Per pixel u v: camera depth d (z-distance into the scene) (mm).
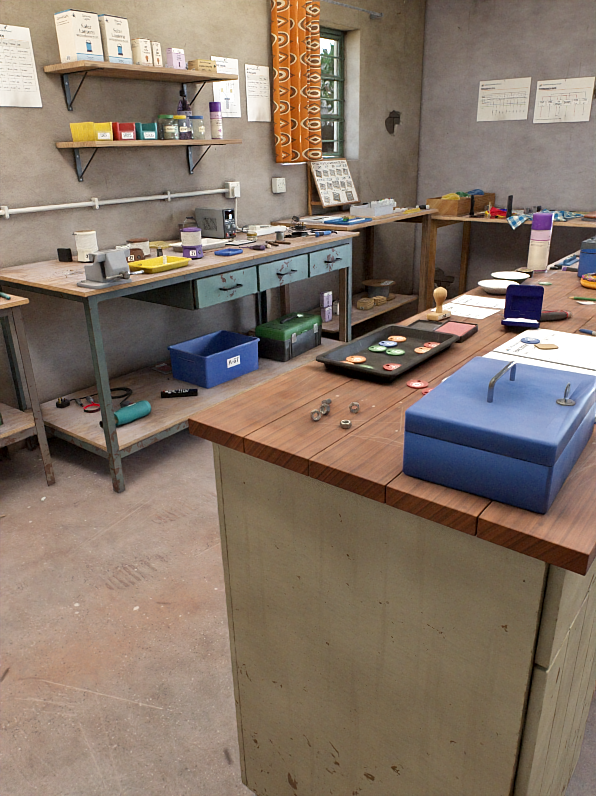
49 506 2473
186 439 3012
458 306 1584
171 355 3182
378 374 1075
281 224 3939
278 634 1042
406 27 4738
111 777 1399
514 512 704
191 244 2736
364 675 938
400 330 1339
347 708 990
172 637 1794
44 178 2754
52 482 2632
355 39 4339
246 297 3974
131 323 3299
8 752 1464
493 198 4978
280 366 3367
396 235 5305
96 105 2872
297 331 3466
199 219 3427
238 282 2817
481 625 769
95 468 2759
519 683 762
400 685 896
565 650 820
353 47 4367
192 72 2891
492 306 1576
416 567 805
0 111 2545
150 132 2837
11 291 2746
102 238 3050
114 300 3184
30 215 2740
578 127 4503
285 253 3064
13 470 2763
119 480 2541
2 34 2482
